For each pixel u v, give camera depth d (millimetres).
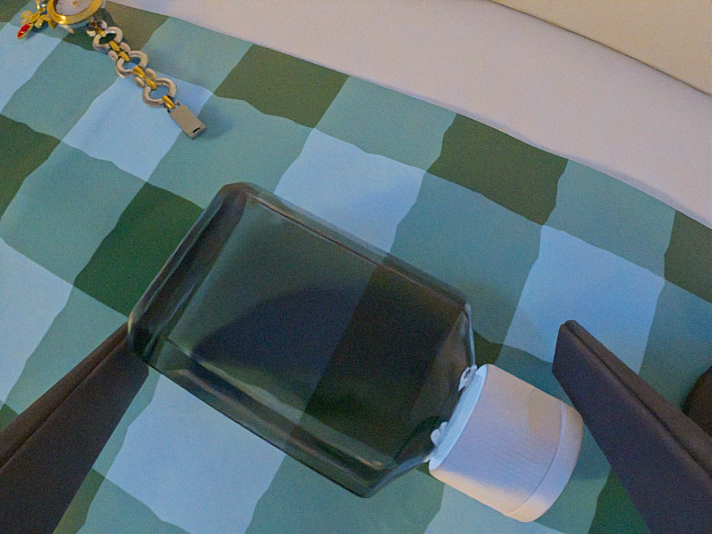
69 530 92
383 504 96
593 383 82
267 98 134
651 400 67
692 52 128
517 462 76
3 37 148
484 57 142
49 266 114
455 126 129
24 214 118
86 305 111
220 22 148
